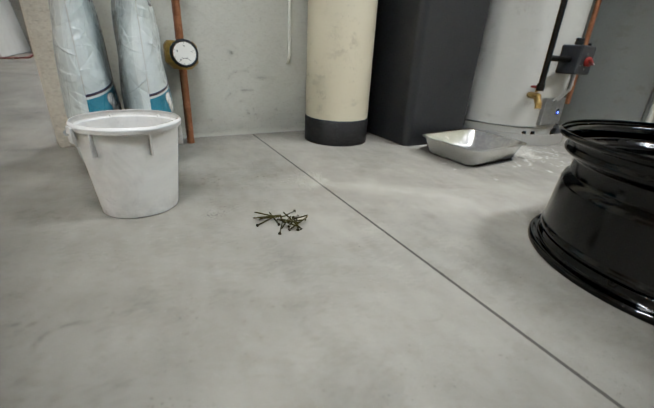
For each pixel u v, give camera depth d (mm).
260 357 411
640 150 764
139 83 833
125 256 582
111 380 372
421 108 1332
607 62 1685
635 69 1596
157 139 664
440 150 1243
